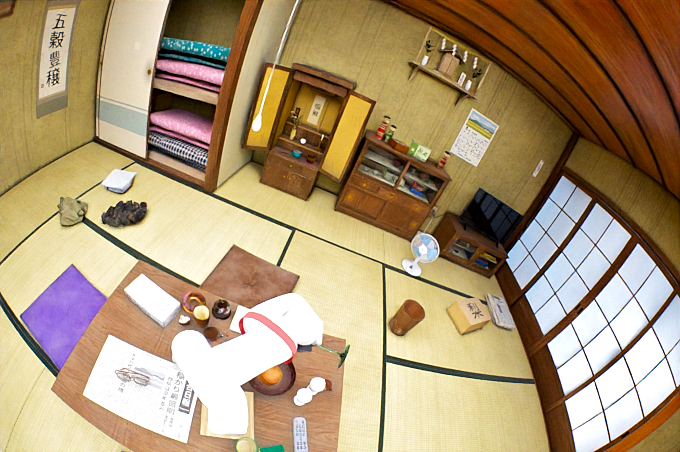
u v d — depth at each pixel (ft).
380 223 8.720
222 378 1.109
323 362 3.229
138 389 1.945
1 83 1.790
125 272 4.018
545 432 3.619
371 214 8.687
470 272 8.837
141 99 5.805
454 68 6.456
